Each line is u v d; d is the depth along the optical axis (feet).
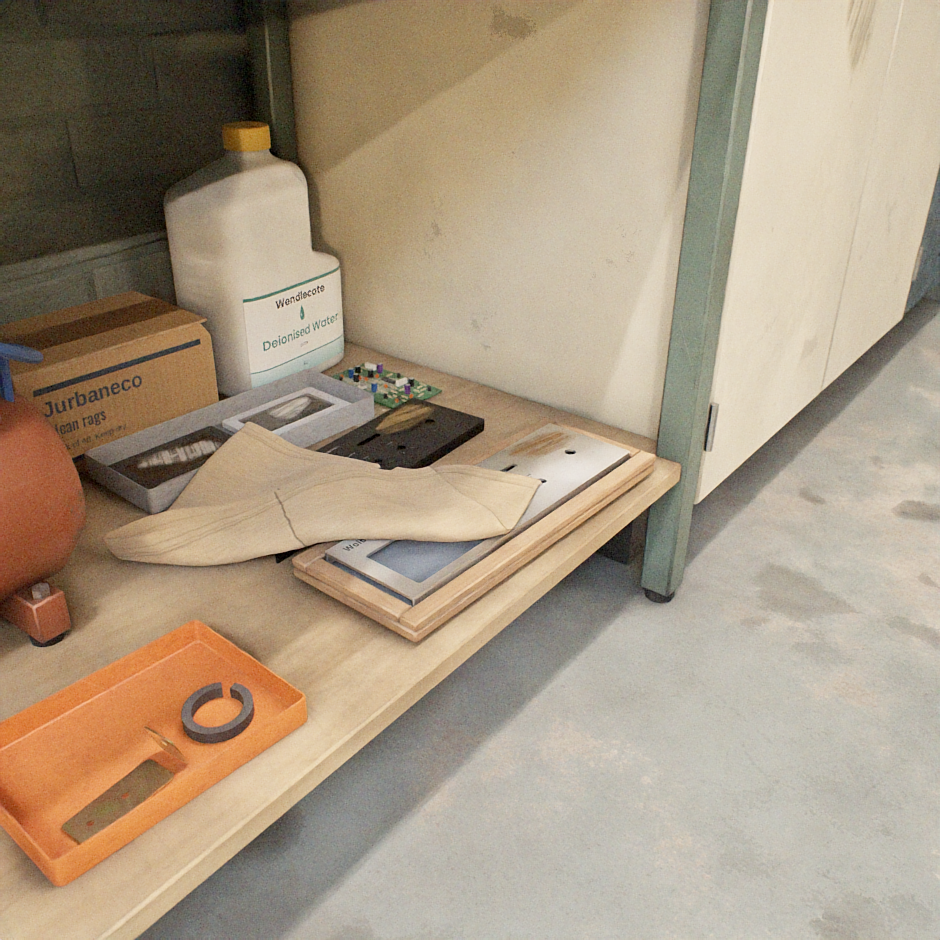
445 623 2.304
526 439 2.978
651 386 3.147
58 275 3.262
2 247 3.067
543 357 3.370
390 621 2.241
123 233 3.399
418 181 3.408
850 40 3.039
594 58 2.834
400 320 3.721
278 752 1.928
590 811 2.519
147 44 3.266
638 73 2.770
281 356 3.393
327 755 1.931
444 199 3.368
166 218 3.212
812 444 4.420
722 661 3.060
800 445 4.409
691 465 3.067
